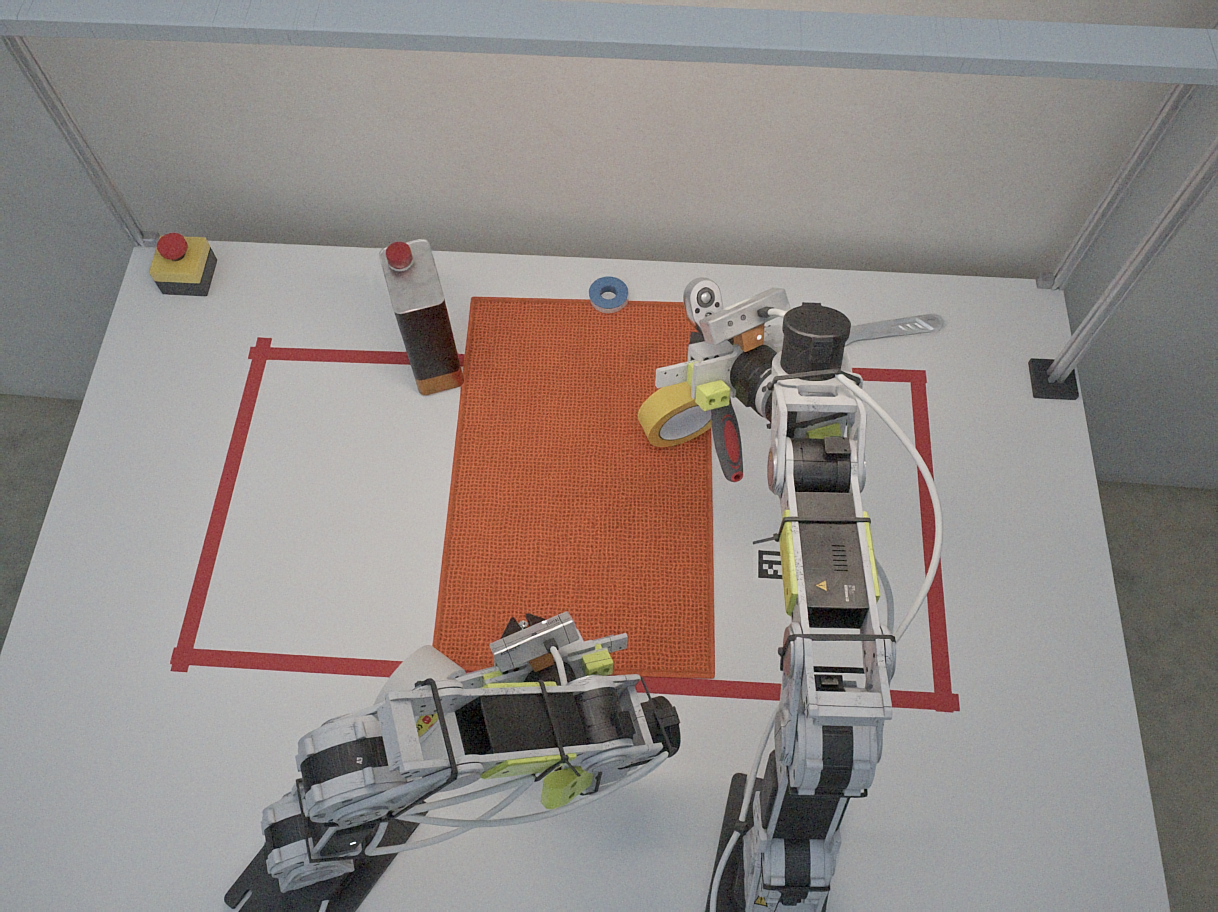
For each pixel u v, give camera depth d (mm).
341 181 1530
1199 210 1423
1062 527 1348
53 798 1194
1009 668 1263
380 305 1507
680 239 1580
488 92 1349
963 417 1422
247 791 1198
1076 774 1206
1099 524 1350
